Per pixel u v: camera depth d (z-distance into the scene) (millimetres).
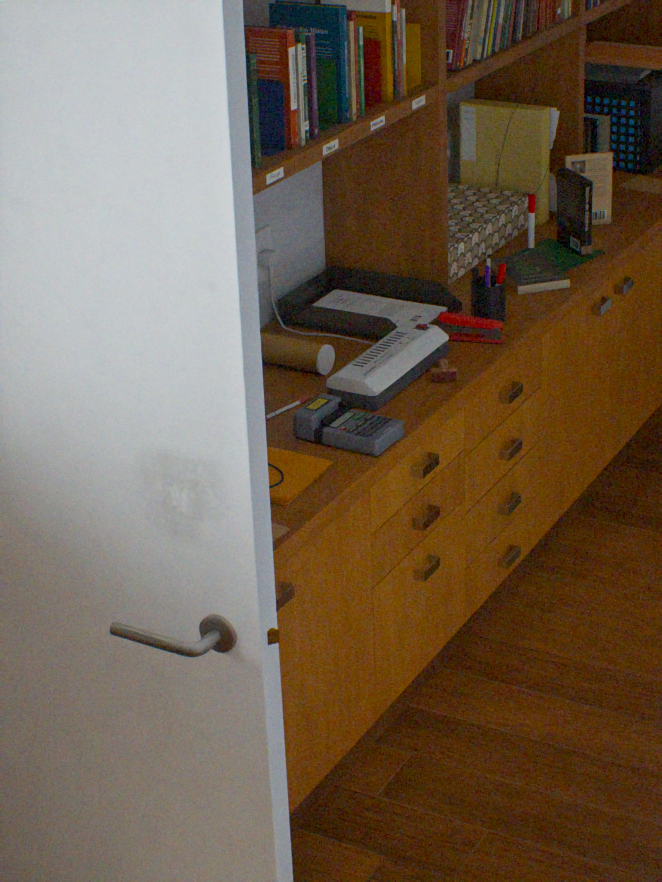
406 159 3878
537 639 4004
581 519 4539
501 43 4065
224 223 1863
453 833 3356
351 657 3337
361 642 3365
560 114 4577
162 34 1805
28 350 2084
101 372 2039
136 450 2060
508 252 4306
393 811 3428
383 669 3484
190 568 2093
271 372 3648
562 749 3601
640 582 4227
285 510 3070
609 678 3842
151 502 2082
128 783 2315
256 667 2105
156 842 2336
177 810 2287
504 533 3954
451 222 4236
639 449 4914
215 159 1836
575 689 3807
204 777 2233
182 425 2008
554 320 3936
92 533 2154
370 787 3504
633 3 5234
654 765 3535
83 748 2332
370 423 3311
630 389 4604
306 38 3290
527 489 4036
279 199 3857
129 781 2312
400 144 3871
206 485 2026
